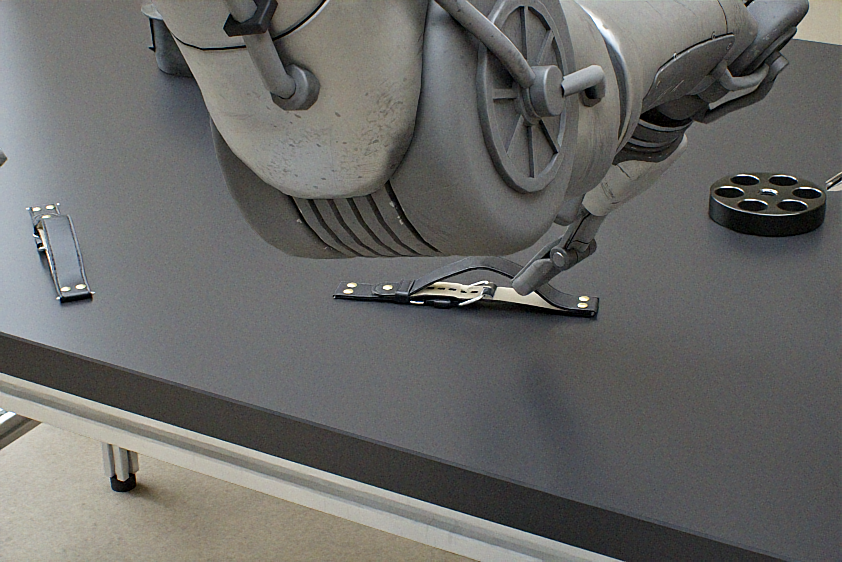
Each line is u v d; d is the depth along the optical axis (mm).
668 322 947
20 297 994
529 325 947
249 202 478
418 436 831
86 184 1170
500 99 458
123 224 1099
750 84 732
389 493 851
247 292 995
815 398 860
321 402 866
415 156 442
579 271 1015
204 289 1000
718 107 788
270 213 479
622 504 769
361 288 991
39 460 2243
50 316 969
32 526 2091
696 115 789
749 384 876
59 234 1023
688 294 981
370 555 2019
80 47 1493
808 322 943
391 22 423
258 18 396
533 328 943
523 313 961
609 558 791
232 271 1024
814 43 1464
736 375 885
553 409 855
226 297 989
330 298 985
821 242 1050
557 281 1002
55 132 1276
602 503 770
